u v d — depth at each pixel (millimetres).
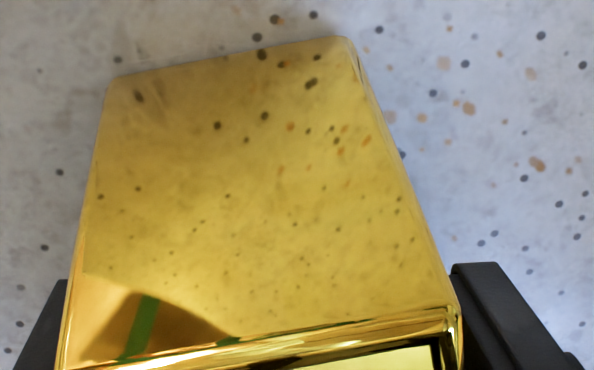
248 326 69
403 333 67
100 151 98
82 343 70
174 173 91
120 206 87
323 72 106
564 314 150
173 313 72
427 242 75
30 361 81
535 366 78
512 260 142
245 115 100
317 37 117
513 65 122
